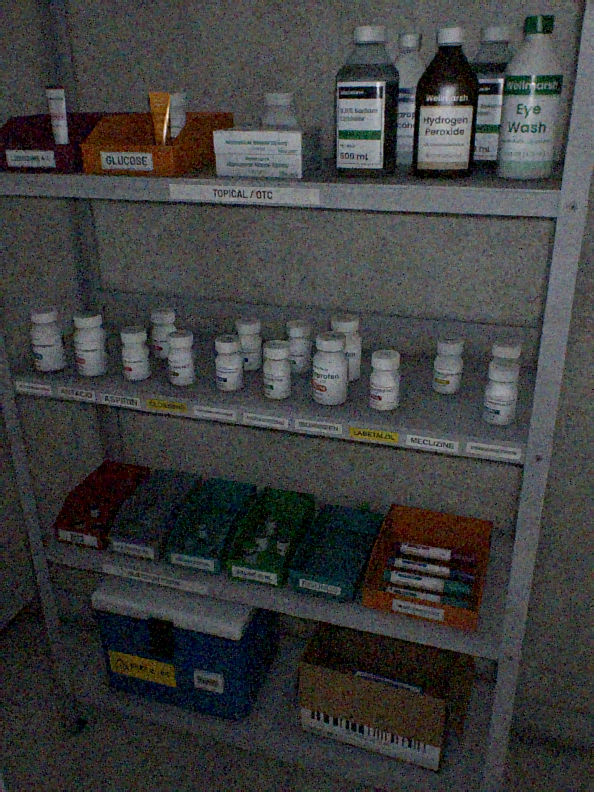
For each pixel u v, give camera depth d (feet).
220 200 3.252
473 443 3.315
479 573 4.227
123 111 4.290
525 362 4.094
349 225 4.115
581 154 2.701
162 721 4.861
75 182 3.460
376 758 4.501
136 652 4.785
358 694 4.364
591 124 2.652
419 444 3.408
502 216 3.826
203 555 4.229
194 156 3.509
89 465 5.507
